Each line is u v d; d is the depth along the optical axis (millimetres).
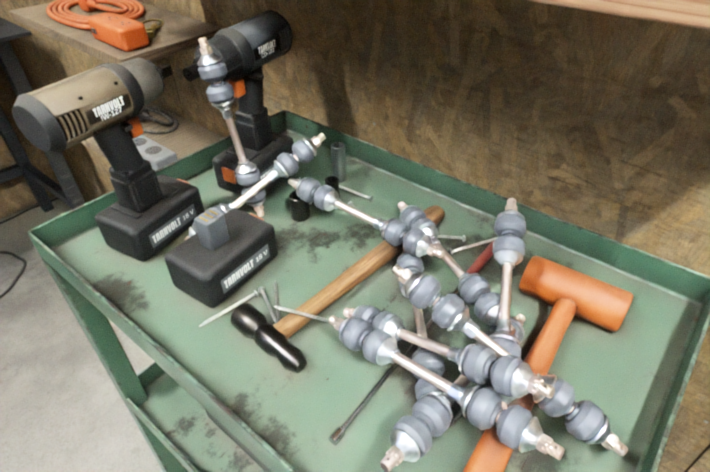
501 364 407
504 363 406
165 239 659
